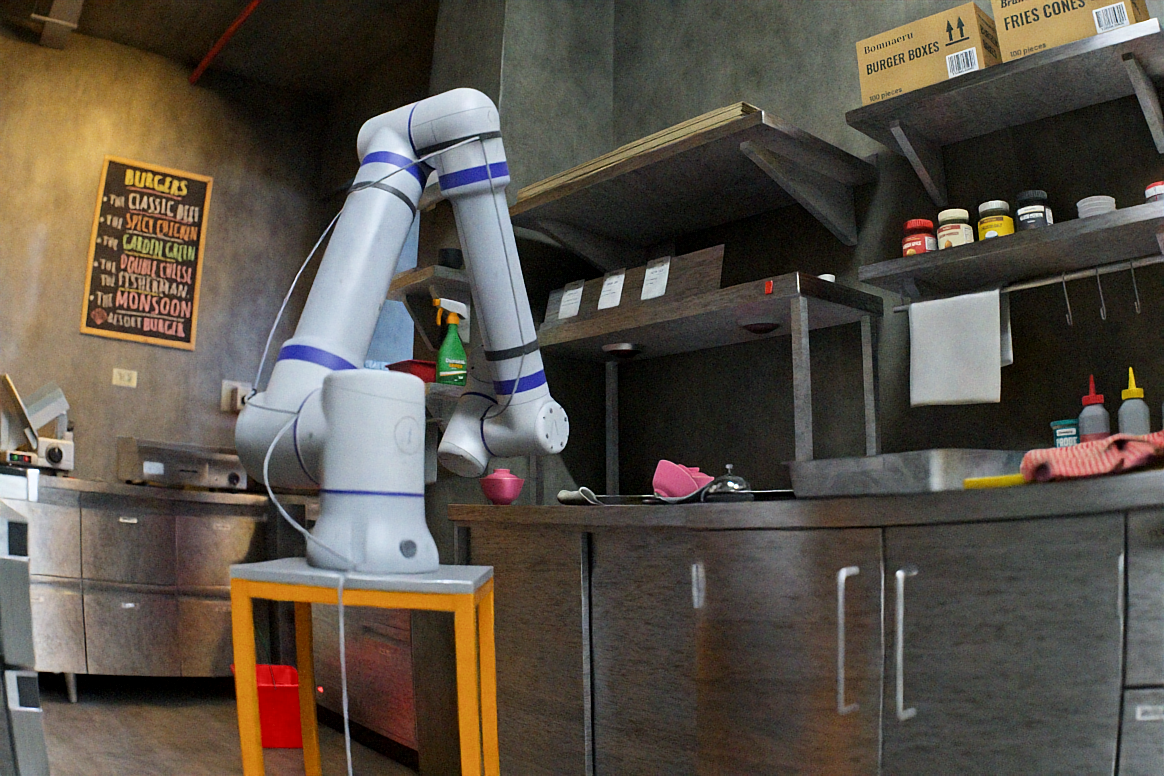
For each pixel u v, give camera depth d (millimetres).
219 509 3162
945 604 1114
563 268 2595
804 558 1283
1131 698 905
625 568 1767
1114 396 1640
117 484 2826
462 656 1090
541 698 1851
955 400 1683
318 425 1249
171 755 2229
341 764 2462
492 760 1337
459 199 1597
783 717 1256
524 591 1938
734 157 1978
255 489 3410
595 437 2579
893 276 1787
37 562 2534
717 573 1390
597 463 2568
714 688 1355
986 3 1958
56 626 2531
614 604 1773
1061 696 971
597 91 2807
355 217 1517
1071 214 1760
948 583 1117
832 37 2272
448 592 1107
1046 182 1809
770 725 1269
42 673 2857
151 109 3758
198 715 2780
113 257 3536
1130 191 1668
